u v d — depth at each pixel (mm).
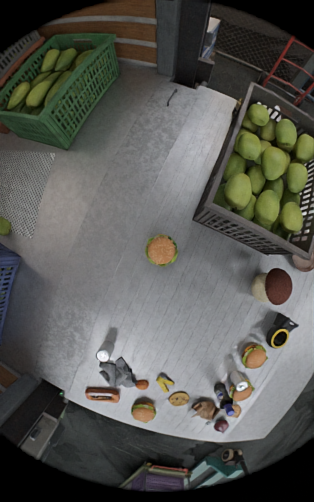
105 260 844
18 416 553
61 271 847
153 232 853
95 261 844
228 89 1707
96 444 1570
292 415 1577
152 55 782
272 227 666
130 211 851
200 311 842
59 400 834
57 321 834
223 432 739
